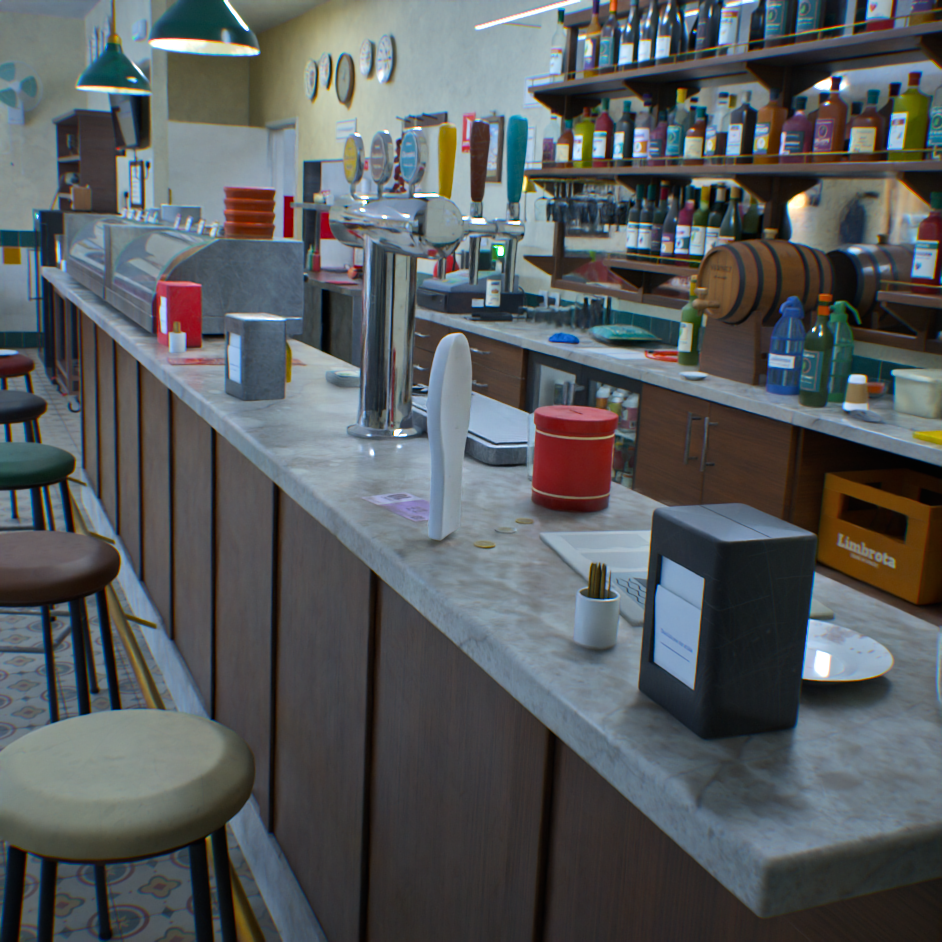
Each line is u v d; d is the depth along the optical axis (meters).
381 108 7.825
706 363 3.986
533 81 5.807
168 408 3.365
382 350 1.851
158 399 3.582
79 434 7.154
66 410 7.895
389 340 1.847
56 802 1.399
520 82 5.966
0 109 10.277
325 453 1.749
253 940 2.032
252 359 2.146
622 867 1.165
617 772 0.846
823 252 3.891
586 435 1.454
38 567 2.242
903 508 3.110
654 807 0.803
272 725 2.429
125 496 4.356
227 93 11.000
